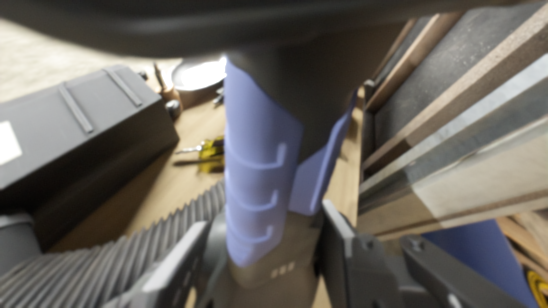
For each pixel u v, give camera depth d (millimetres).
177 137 270
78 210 176
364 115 1057
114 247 125
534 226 934
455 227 745
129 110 189
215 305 50
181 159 257
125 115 183
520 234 794
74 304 100
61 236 171
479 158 304
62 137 153
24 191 132
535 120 235
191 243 52
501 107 269
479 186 319
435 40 733
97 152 169
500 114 273
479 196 328
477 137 301
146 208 206
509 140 273
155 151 240
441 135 328
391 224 521
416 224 459
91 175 173
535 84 220
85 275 110
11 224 120
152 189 221
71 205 167
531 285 634
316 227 50
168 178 235
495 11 507
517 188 285
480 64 392
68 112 171
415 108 686
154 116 214
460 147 324
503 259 691
